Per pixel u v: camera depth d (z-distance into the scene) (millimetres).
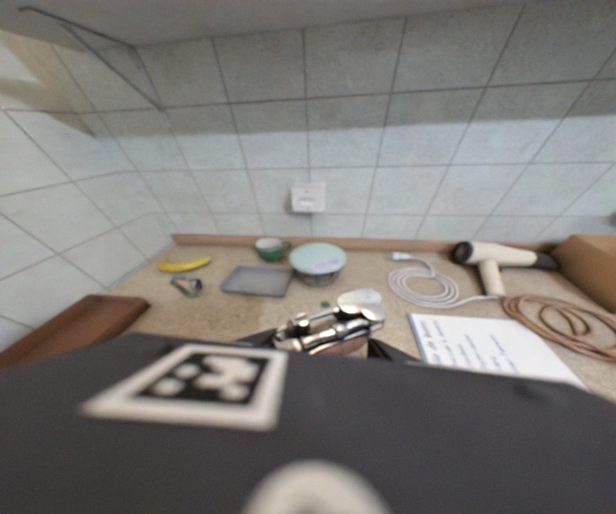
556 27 286
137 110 427
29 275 391
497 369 315
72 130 439
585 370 312
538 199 470
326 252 456
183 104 409
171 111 421
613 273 401
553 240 548
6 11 240
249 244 679
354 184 494
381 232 594
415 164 444
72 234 451
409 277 517
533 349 340
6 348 346
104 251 516
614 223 492
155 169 525
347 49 326
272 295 466
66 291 447
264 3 247
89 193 476
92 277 494
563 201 467
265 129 426
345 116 393
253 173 502
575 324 375
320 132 418
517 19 285
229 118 418
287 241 585
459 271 530
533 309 415
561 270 502
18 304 380
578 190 445
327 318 104
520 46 303
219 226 651
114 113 436
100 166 495
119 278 557
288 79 362
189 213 624
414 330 380
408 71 337
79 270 468
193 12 259
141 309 439
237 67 357
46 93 397
